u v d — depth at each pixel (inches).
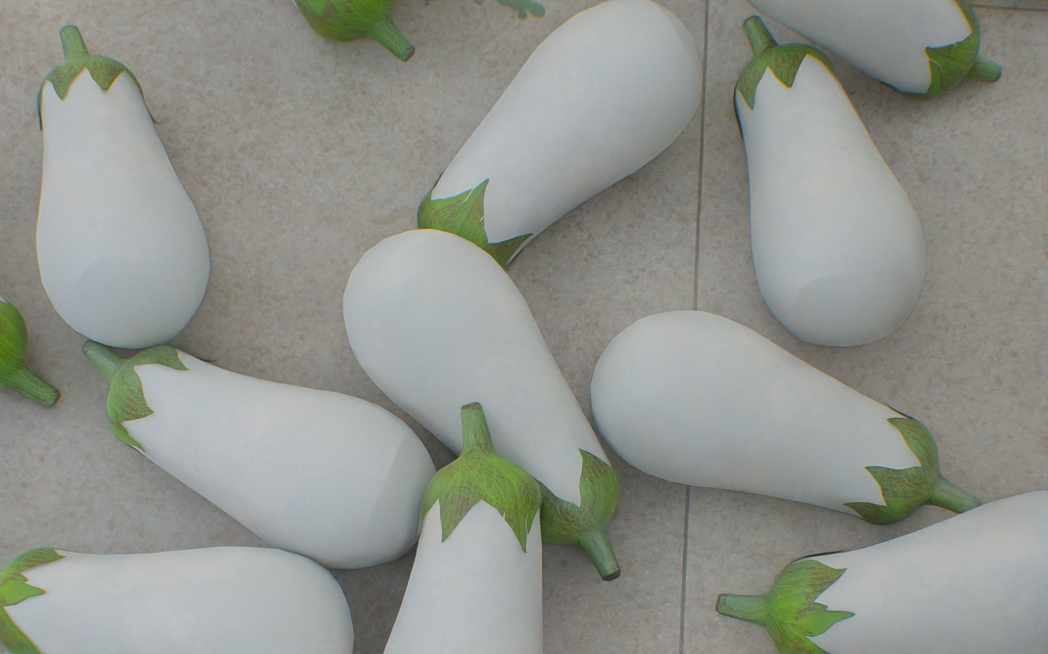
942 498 27.16
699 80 28.54
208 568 25.33
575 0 31.36
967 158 30.34
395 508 25.74
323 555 26.15
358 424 25.84
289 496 25.66
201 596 24.99
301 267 29.75
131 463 28.67
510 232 28.19
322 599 25.37
